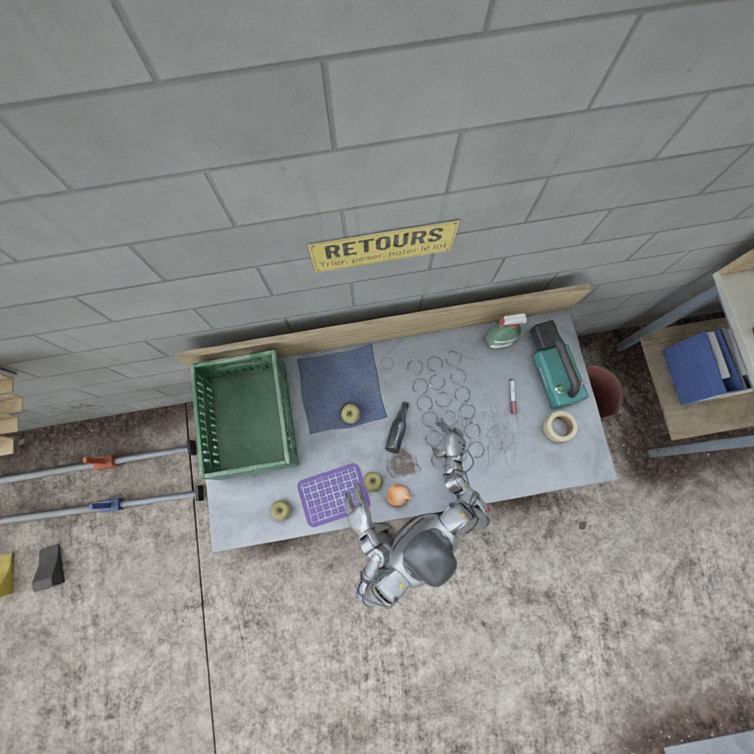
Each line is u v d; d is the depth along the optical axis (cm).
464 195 113.4
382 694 230.0
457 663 232.7
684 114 98.5
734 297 178.9
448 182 107.3
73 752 225.8
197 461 256.4
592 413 179.6
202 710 229.3
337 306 166.6
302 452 177.5
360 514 155.6
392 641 235.3
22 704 230.7
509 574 241.7
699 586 239.4
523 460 175.9
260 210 105.4
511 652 233.5
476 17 69.4
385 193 107.2
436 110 85.6
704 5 74.1
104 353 171.8
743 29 79.9
